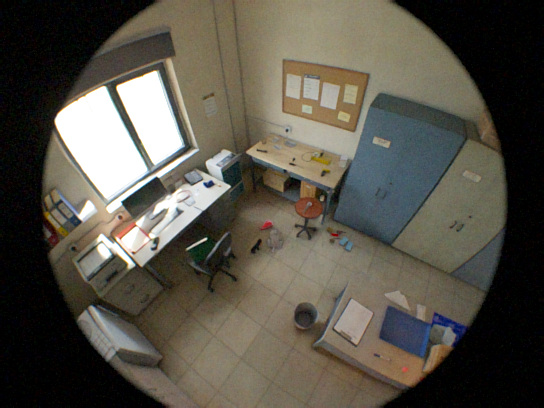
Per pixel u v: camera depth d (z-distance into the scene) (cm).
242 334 217.2
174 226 227.8
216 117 291.6
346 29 184.9
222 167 281.8
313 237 301.4
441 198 197.3
